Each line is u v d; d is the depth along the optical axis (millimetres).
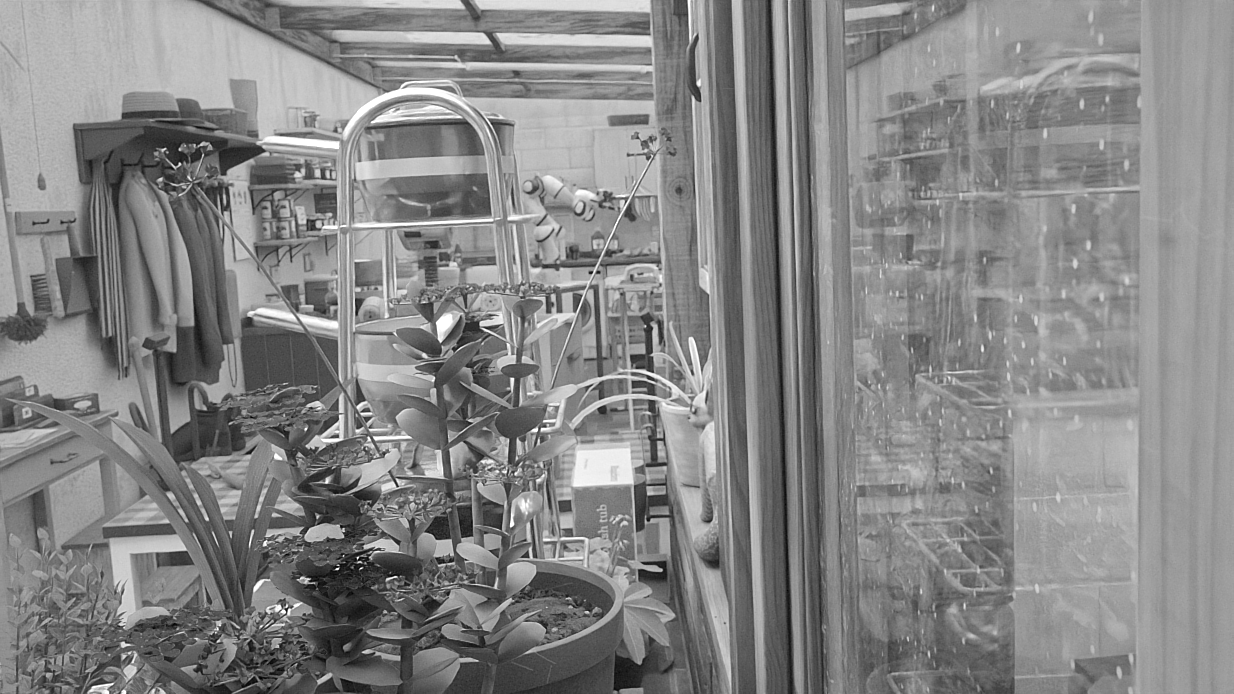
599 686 671
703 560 1424
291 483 531
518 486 561
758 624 880
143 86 4587
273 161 5851
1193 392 198
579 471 2011
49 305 3733
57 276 3722
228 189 5381
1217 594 193
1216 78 185
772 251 822
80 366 3928
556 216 10822
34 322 3423
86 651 478
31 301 3619
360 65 8527
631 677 1652
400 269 8163
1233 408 185
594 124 10734
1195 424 198
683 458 1781
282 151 1239
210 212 4887
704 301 2418
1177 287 202
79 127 3956
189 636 417
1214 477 192
